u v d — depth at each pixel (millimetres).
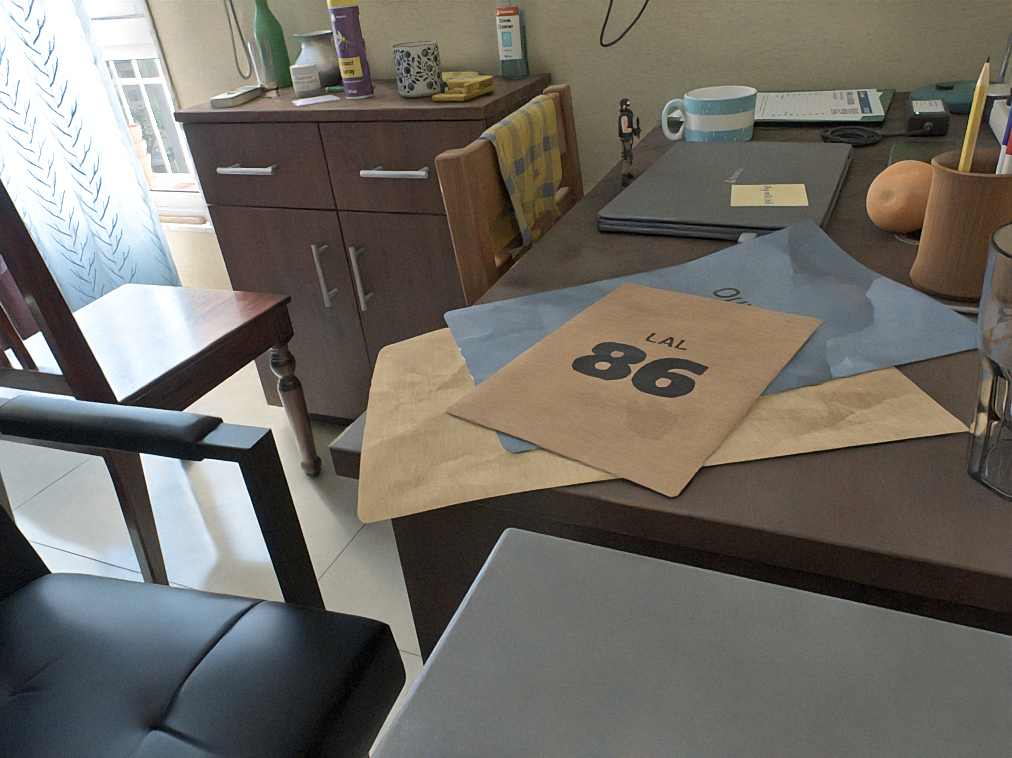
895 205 682
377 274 1542
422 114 1316
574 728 263
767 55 1373
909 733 251
